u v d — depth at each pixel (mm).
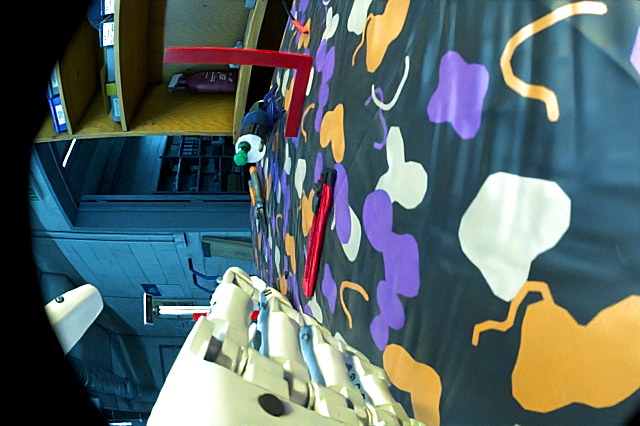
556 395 79
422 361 155
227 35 924
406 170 172
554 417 76
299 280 391
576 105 80
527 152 101
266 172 646
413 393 160
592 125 76
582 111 79
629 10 53
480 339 119
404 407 168
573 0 72
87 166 2735
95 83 763
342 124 257
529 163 100
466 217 131
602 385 63
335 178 269
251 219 960
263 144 456
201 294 2604
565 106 84
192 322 3153
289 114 374
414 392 159
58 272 1601
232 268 119
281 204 488
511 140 107
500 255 113
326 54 301
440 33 141
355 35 235
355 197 233
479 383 115
